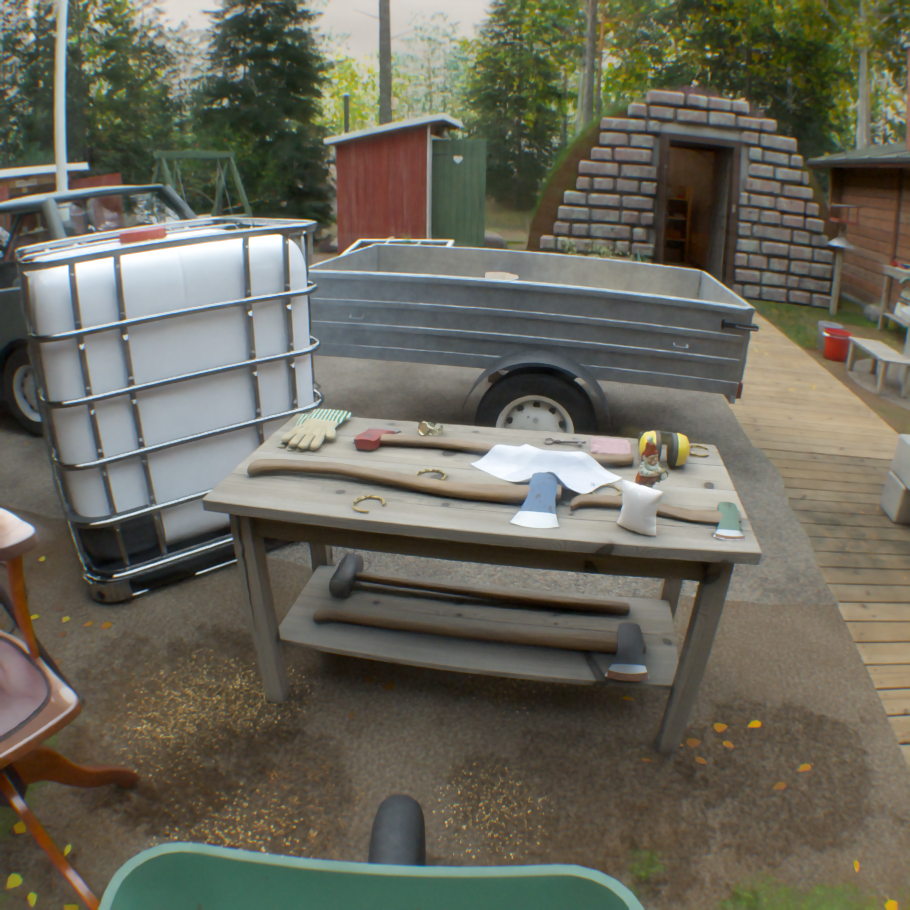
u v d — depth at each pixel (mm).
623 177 7793
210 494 1398
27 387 3293
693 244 11078
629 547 1234
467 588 1810
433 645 1630
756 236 7739
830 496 2815
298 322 2187
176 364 1938
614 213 7991
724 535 1246
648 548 1228
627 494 1252
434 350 2926
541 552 1339
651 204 7852
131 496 1963
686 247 11400
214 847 656
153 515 2022
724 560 1209
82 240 2565
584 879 639
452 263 3965
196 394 2015
